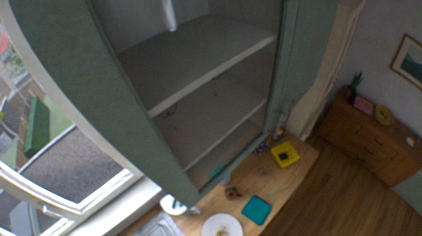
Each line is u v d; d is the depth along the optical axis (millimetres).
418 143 1067
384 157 1364
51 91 429
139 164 263
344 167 1883
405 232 993
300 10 355
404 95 1161
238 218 985
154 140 258
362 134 1521
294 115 1278
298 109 1209
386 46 1120
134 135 225
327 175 1869
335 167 1913
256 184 1118
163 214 1047
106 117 181
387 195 1454
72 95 140
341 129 1742
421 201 966
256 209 998
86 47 128
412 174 1052
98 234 786
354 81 1484
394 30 958
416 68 909
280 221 1634
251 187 1109
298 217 1622
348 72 1656
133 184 1000
